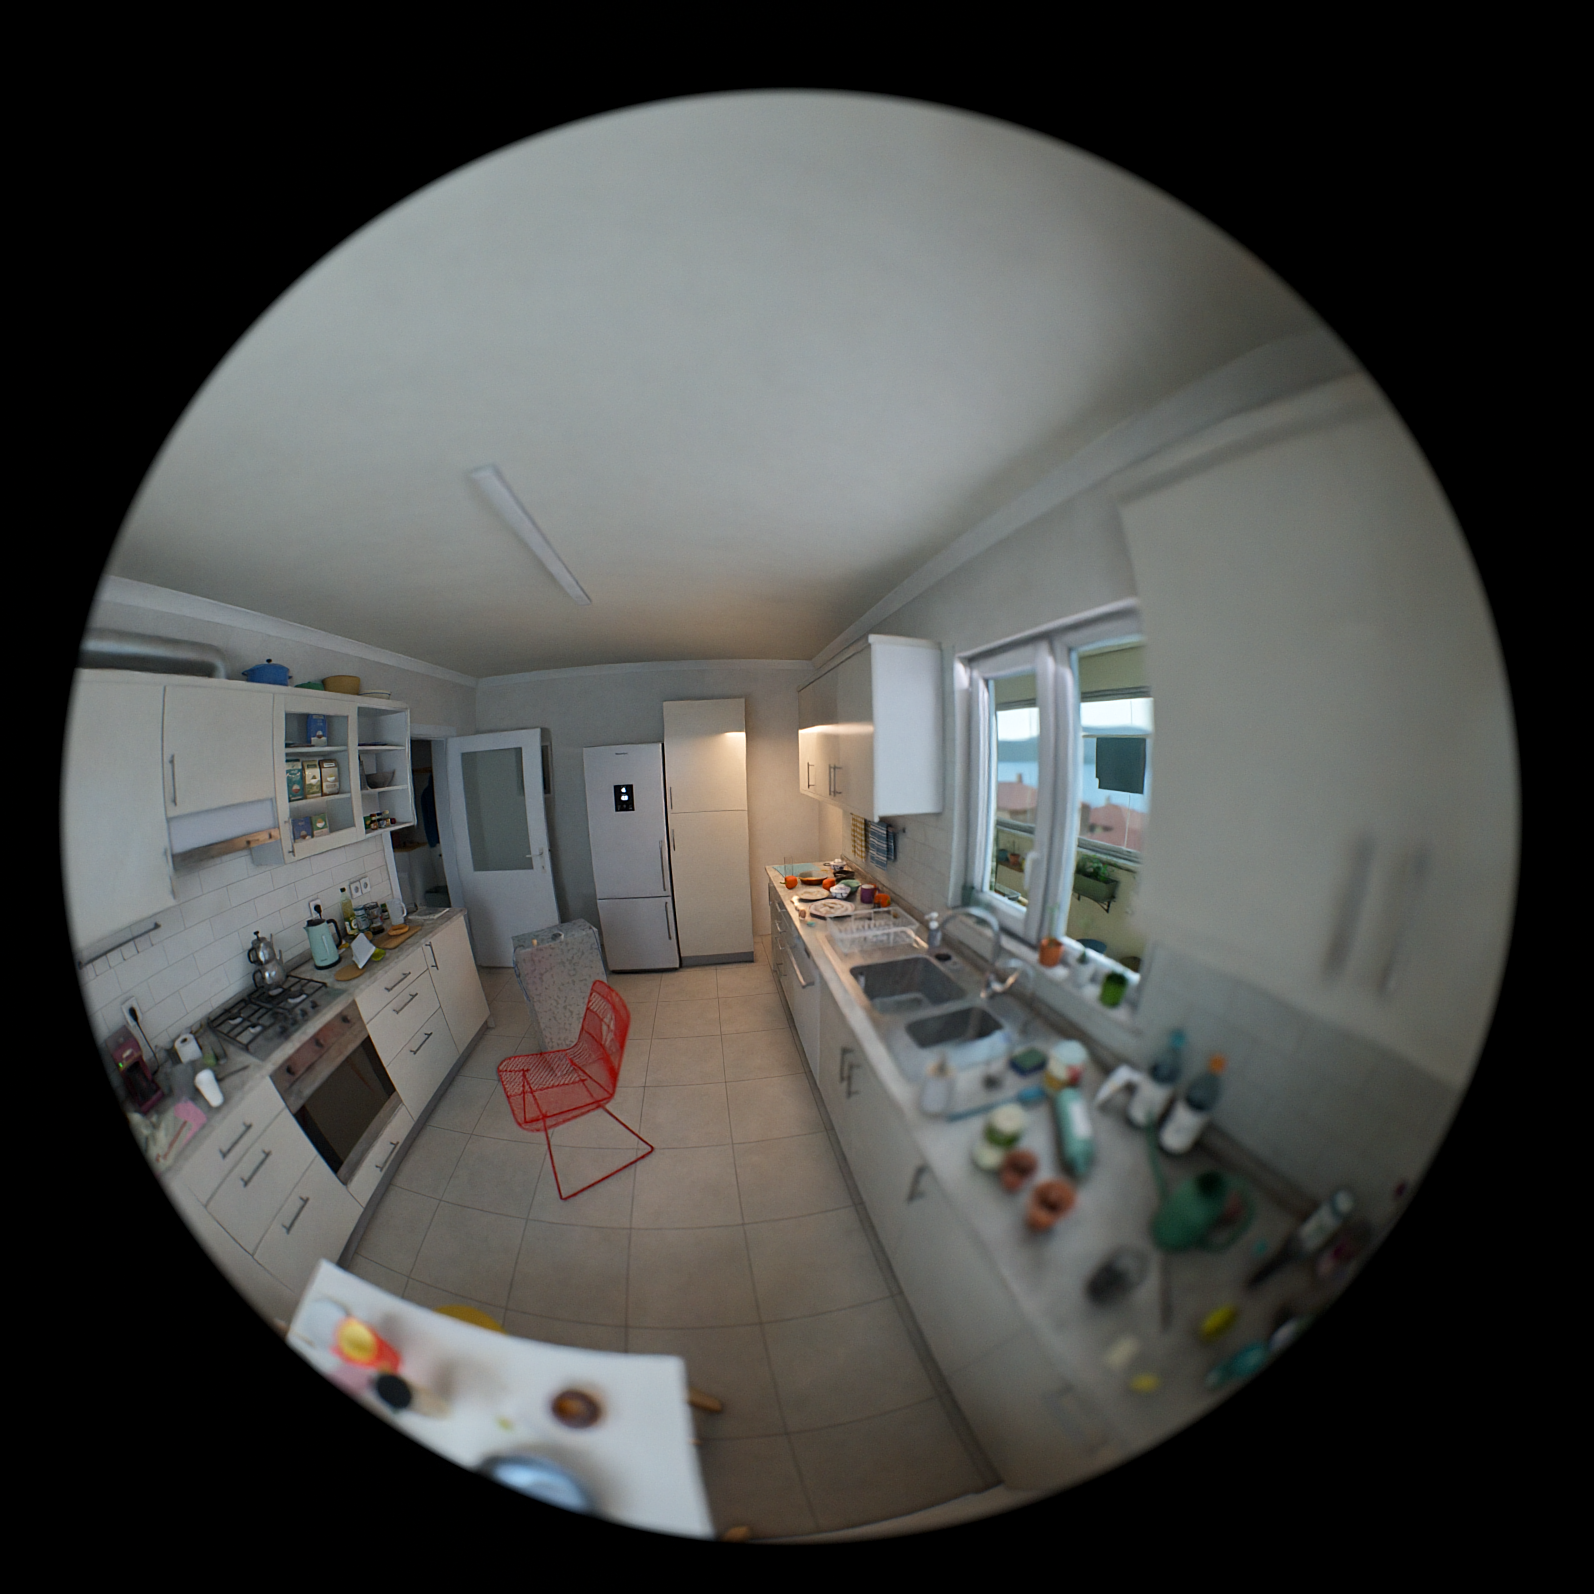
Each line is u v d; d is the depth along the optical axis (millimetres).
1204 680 396
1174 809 476
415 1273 478
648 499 1059
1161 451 489
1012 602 1200
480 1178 1085
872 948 1767
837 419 738
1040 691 1200
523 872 3012
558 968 1938
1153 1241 305
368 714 1651
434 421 446
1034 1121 727
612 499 1022
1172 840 481
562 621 2095
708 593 1960
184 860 363
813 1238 1069
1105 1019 879
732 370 560
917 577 1720
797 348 501
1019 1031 1072
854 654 1832
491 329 277
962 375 530
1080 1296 269
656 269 262
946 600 1594
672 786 3088
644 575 1655
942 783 1773
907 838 2148
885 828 2251
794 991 2351
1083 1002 963
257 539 375
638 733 3530
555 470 807
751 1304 776
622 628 2396
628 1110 1731
